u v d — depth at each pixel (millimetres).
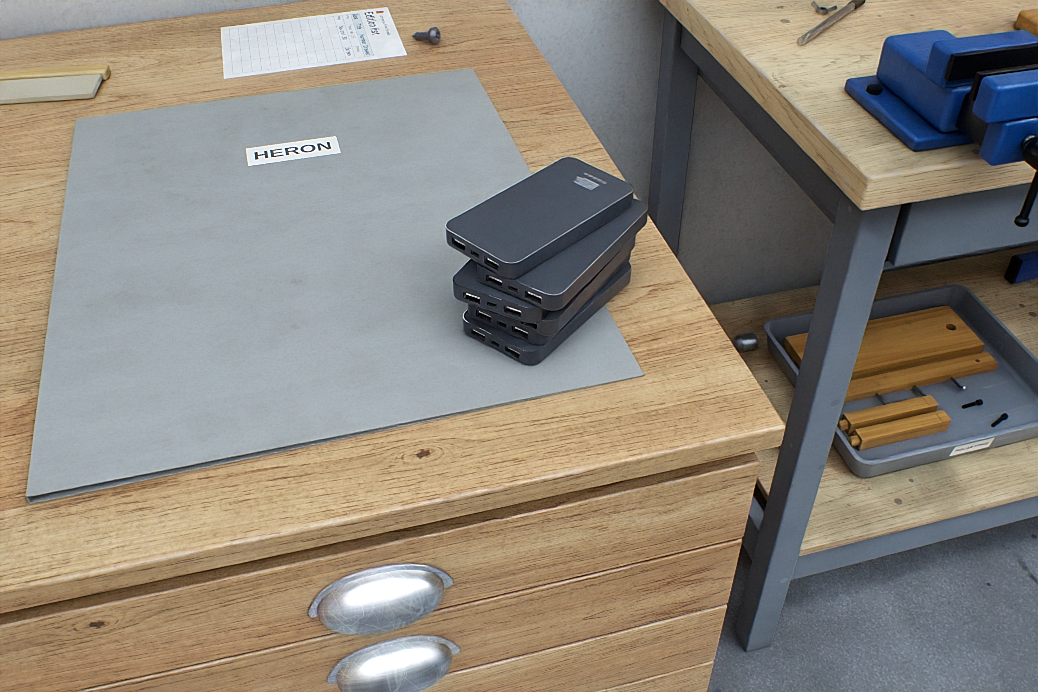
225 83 1076
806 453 1191
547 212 709
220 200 884
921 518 1378
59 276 797
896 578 1592
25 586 578
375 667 717
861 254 991
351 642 712
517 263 664
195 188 900
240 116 1006
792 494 1242
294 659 708
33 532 608
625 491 683
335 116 1006
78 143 964
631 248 771
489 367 716
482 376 708
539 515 673
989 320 1645
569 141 969
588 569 731
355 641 713
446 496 628
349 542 652
